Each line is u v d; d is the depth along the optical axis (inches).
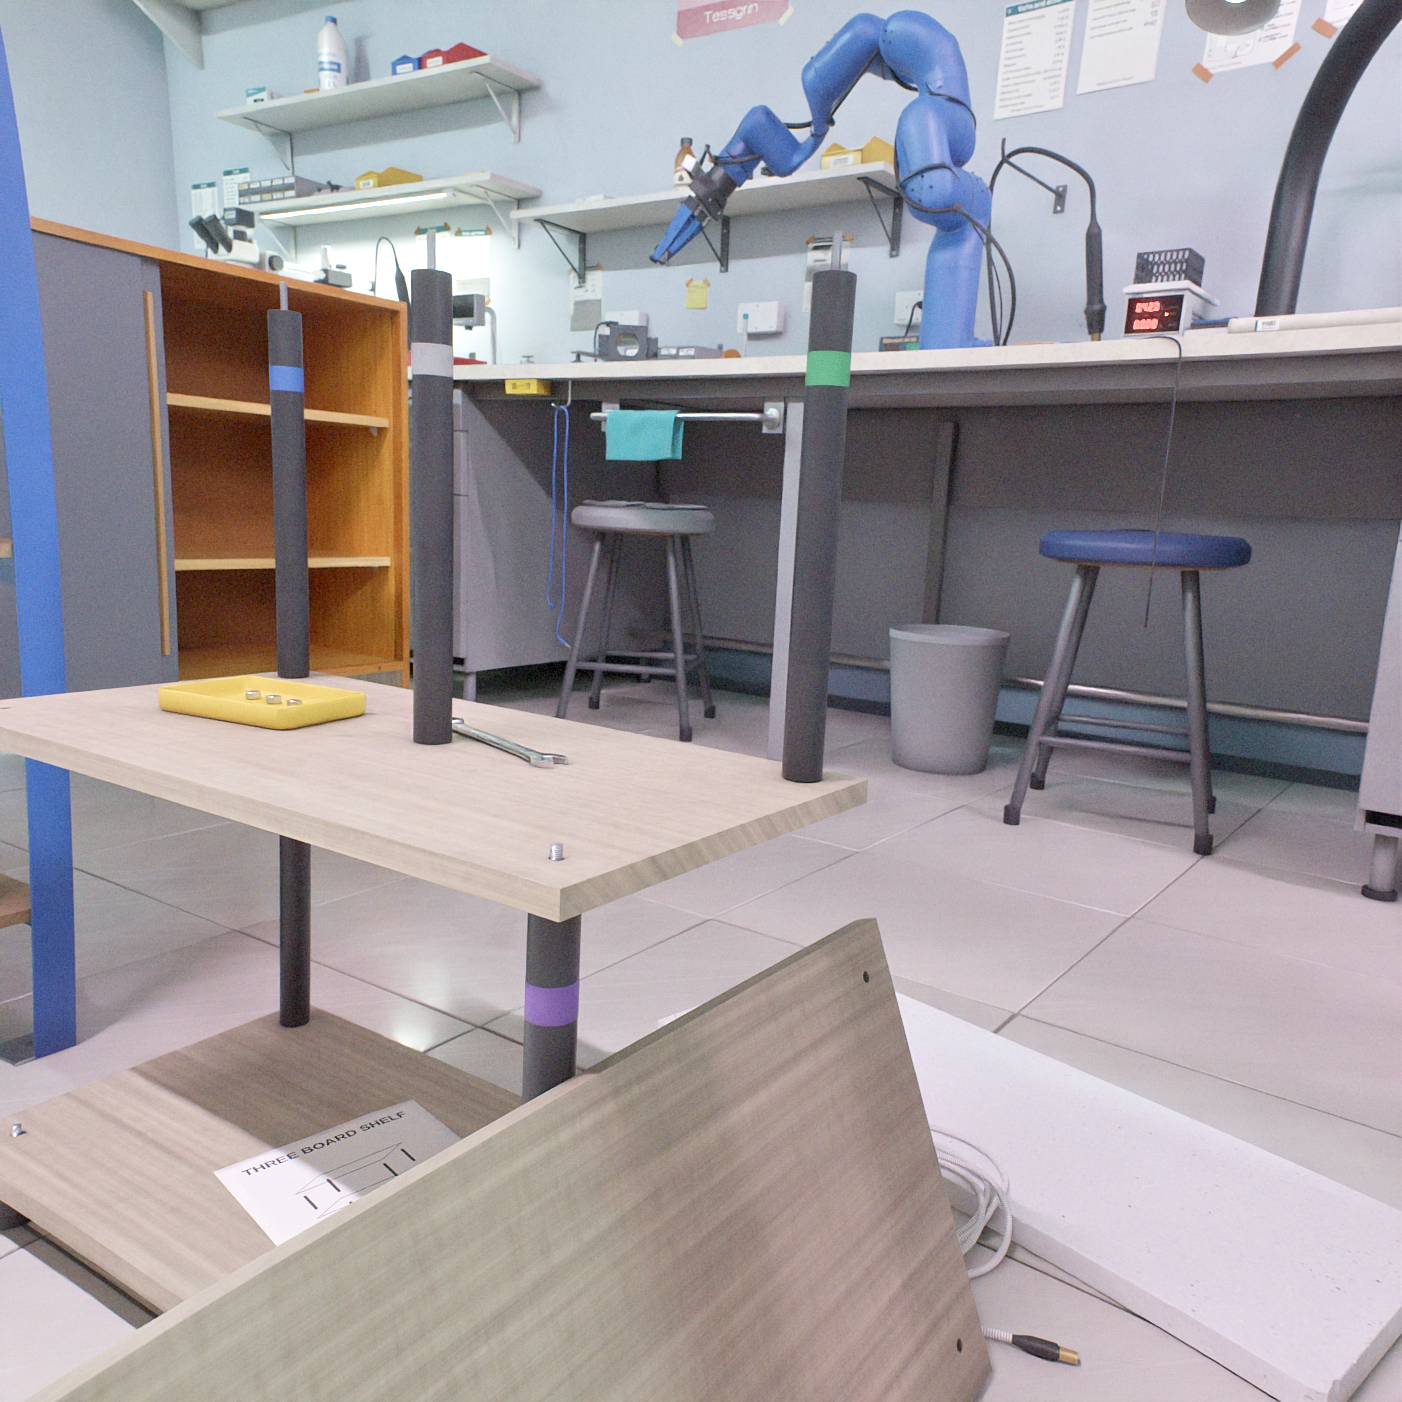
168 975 50.92
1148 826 82.16
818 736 27.90
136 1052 44.35
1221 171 96.58
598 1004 49.43
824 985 27.96
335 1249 17.11
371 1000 49.09
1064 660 87.42
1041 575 108.02
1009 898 65.50
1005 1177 36.71
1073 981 54.58
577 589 119.85
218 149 169.24
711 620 129.80
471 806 24.69
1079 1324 32.31
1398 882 72.79
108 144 168.09
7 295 39.58
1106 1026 50.13
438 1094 37.16
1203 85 96.80
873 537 117.24
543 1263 19.90
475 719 33.82
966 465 107.68
